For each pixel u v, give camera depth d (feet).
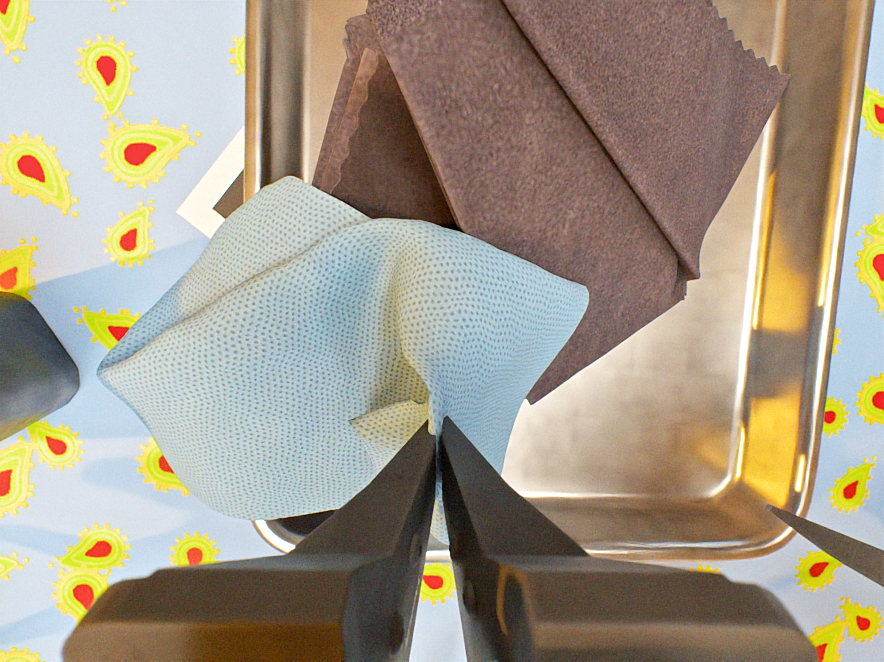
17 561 0.652
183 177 0.620
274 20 0.532
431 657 0.713
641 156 0.468
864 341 0.718
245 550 0.675
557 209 0.473
